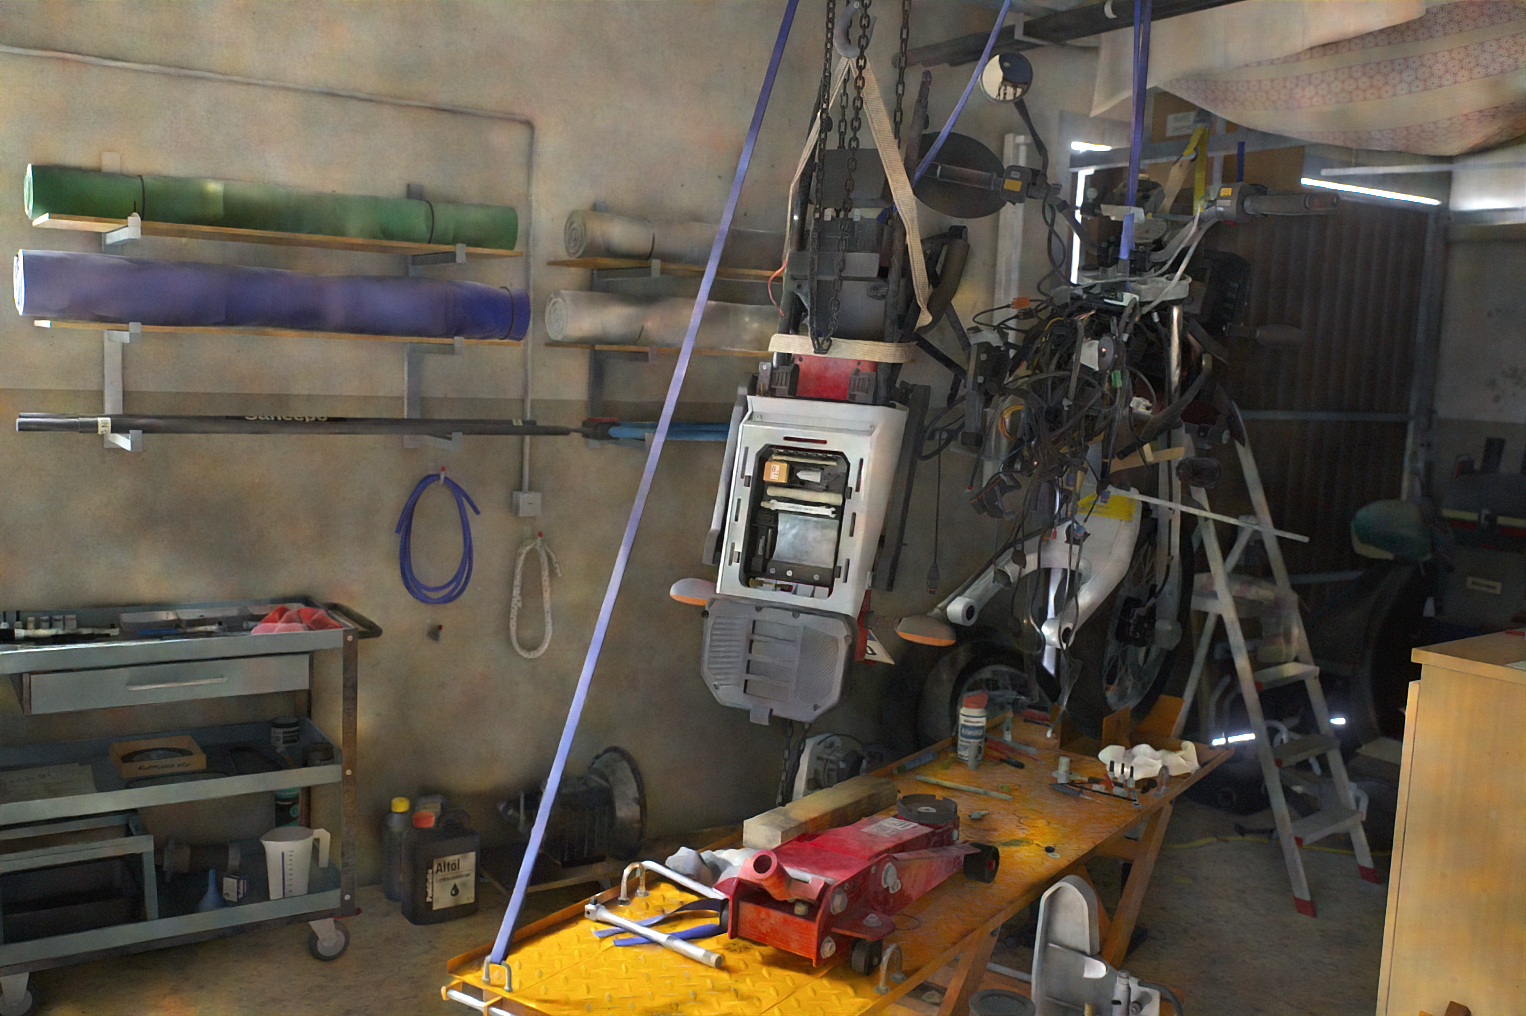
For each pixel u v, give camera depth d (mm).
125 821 3397
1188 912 3991
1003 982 3385
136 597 3496
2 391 3283
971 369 2675
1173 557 3447
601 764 4033
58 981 3273
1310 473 5948
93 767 3379
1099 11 3701
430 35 3717
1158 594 3465
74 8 3265
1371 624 5019
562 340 3850
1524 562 4563
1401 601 4994
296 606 3663
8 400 3292
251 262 3544
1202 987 3511
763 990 2187
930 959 2325
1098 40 4371
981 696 3450
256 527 3632
